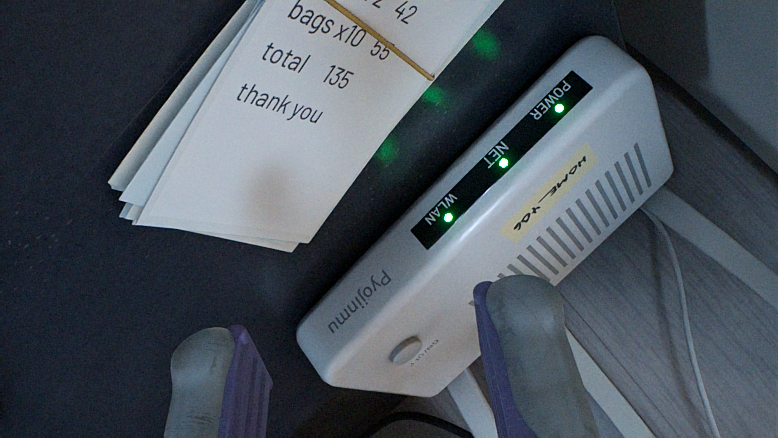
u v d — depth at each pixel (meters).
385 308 0.274
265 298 0.279
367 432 0.467
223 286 0.256
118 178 0.180
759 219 0.393
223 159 0.190
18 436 0.256
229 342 0.111
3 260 0.184
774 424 0.382
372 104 0.204
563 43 0.243
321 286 0.295
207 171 0.190
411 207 0.271
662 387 0.420
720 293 0.405
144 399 0.288
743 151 0.400
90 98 0.158
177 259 0.229
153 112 0.174
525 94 0.246
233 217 0.213
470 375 0.393
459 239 0.259
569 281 0.456
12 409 0.240
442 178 0.263
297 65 0.175
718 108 0.356
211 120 0.175
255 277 0.263
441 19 0.188
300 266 0.274
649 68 0.434
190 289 0.246
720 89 0.333
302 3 0.158
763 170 0.393
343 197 0.252
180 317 0.256
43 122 0.156
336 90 0.191
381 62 0.191
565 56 0.238
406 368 0.329
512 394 0.092
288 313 0.298
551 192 0.263
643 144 0.274
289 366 0.339
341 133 0.208
